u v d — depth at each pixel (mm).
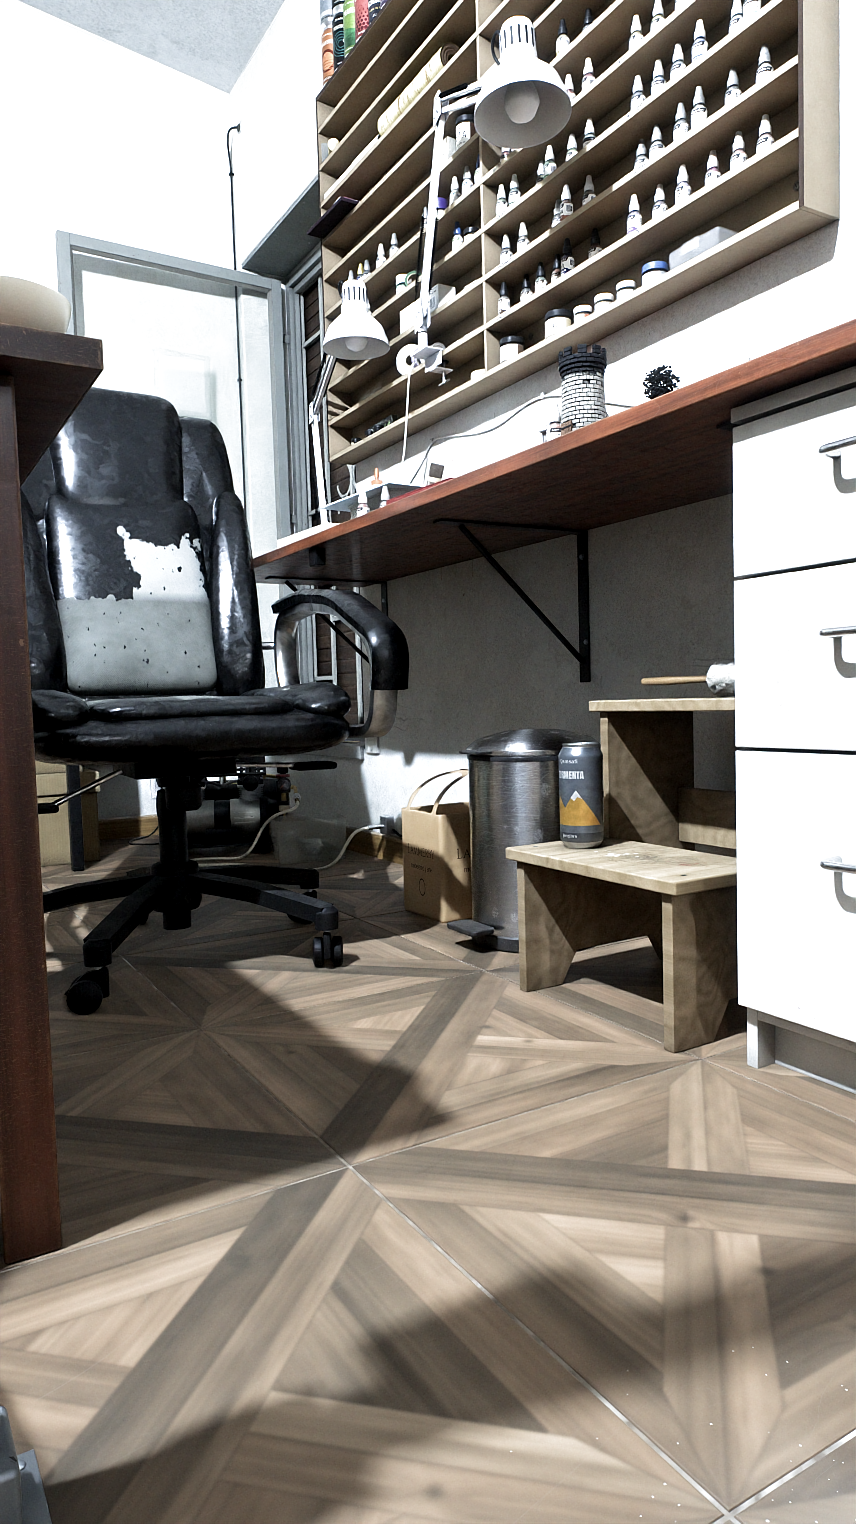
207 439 2115
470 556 2216
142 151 3294
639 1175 901
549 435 1399
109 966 1683
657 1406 609
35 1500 545
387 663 1588
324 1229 824
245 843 2893
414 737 2558
